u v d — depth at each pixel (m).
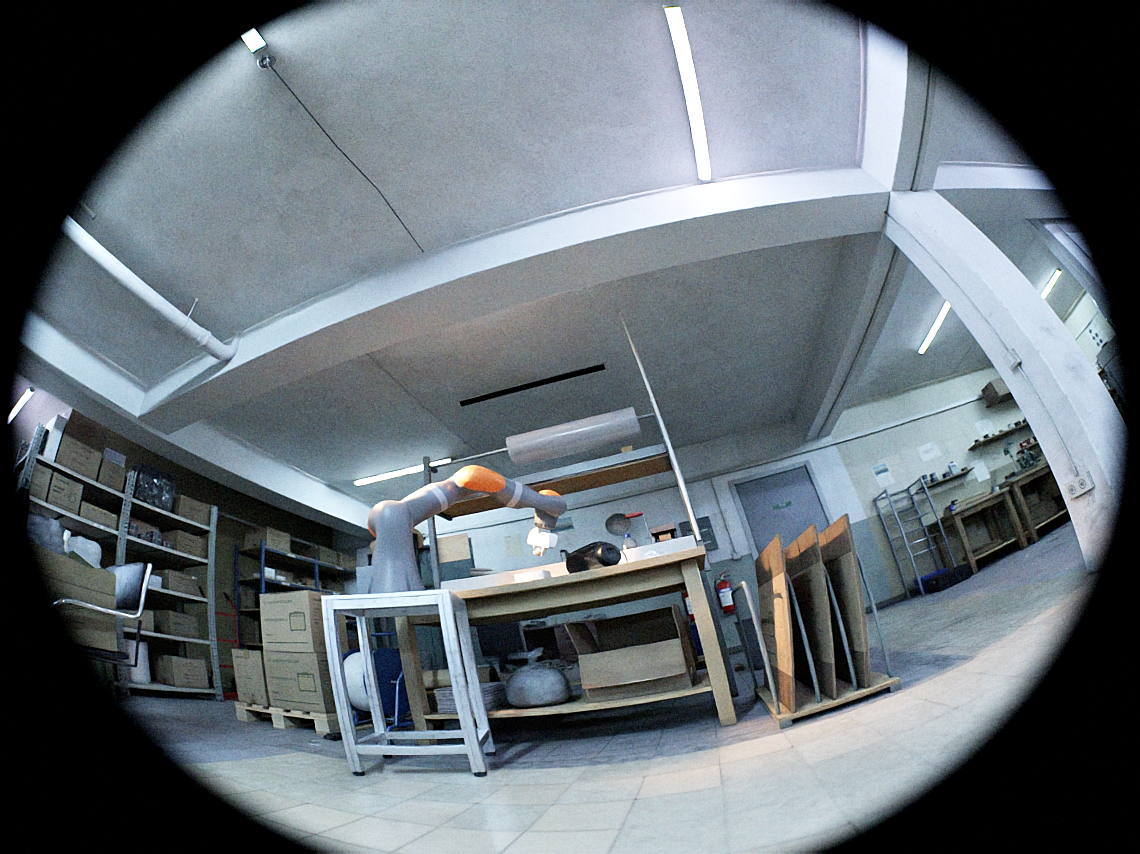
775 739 1.029
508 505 2.129
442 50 1.323
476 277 2.236
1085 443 1.090
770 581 1.655
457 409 3.979
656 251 2.249
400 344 3.087
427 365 3.357
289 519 5.322
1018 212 1.932
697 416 4.837
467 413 4.066
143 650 2.231
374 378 3.375
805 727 1.054
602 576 1.726
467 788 0.990
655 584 1.725
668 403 4.478
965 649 1.148
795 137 1.918
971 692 0.728
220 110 1.243
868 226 2.154
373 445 4.307
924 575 4.014
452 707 1.681
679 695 1.466
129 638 2.425
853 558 1.356
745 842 0.446
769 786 0.681
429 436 4.327
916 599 3.533
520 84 1.562
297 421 3.695
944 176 1.887
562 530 5.366
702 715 1.655
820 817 0.454
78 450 2.223
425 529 5.779
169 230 1.724
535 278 2.313
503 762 1.307
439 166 1.912
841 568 1.481
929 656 1.308
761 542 4.749
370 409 3.744
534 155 1.950
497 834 0.632
